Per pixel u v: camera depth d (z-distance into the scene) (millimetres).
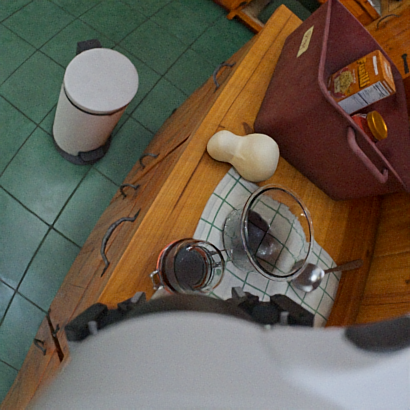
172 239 459
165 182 473
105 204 1323
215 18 1925
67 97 925
